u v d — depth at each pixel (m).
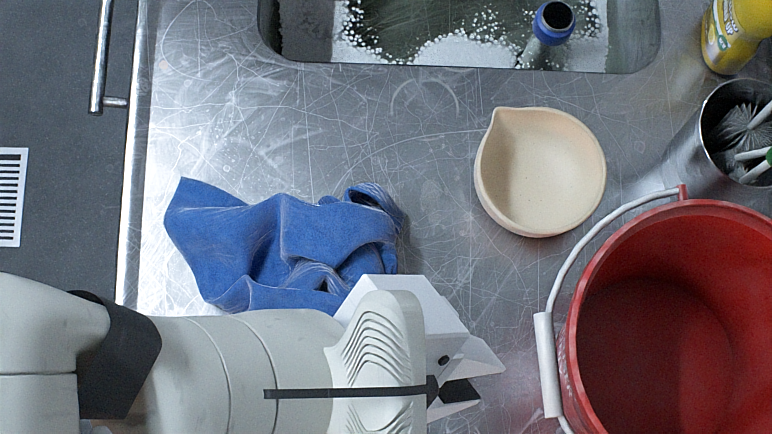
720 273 0.966
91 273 1.908
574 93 1.076
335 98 1.062
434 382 0.547
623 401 1.001
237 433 0.461
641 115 1.075
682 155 0.991
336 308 0.964
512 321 1.018
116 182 1.950
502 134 1.029
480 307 1.019
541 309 1.022
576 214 1.009
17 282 0.402
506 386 1.003
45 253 1.912
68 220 1.929
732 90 0.981
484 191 0.982
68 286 1.900
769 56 1.095
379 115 1.060
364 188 0.992
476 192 1.046
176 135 1.044
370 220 0.965
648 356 1.012
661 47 1.094
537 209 1.032
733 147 1.001
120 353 0.424
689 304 1.026
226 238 0.984
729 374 1.012
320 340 0.505
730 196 0.965
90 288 1.901
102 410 0.428
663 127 1.073
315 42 1.232
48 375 0.396
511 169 1.041
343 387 0.493
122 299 0.999
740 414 0.970
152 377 0.437
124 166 1.031
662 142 1.069
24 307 0.394
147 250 1.016
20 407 0.385
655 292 1.027
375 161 1.048
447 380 0.587
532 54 1.242
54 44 2.009
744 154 0.967
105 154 1.962
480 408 0.997
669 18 1.103
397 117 1.060
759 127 0.982
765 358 0.954
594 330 1.015
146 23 1.067
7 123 1.967
